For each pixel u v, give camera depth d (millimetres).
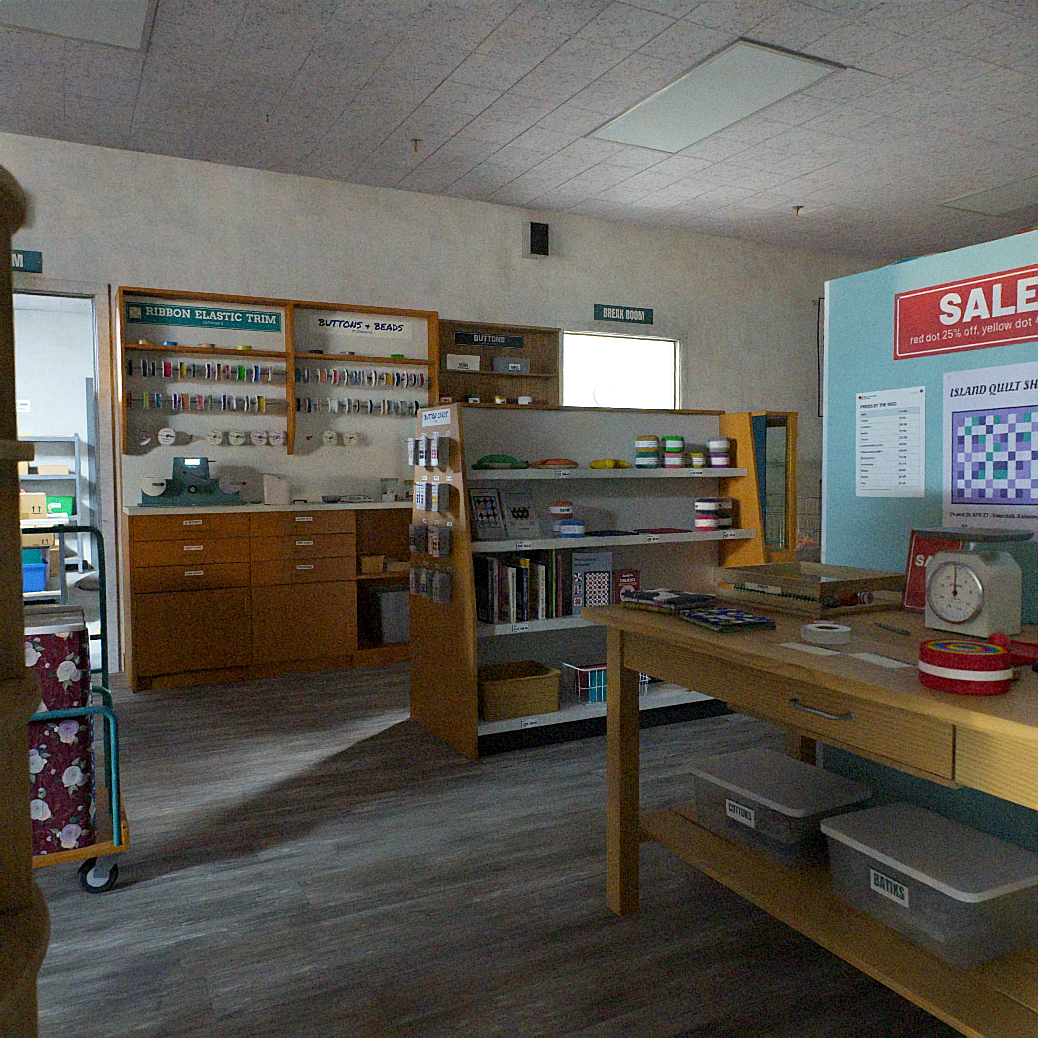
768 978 1933
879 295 2338
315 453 5116
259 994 1884
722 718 3924
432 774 3228
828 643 1762
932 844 1745
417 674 3873
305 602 4781
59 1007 1842
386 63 3778
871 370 2367
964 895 1547
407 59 3741
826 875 1944
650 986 1905
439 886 2365
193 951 2053
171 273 4923
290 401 4936
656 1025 1772
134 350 4655
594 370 10305
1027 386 1986
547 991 1889
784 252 6958
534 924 2166
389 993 1885
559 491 3867
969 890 1554
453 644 3507
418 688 3867
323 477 5143
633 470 3806
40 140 4606
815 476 7213
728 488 4212
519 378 5843
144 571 4406
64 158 4660
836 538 2490
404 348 5335
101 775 3236
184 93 4068
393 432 5326
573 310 6109
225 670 4644
